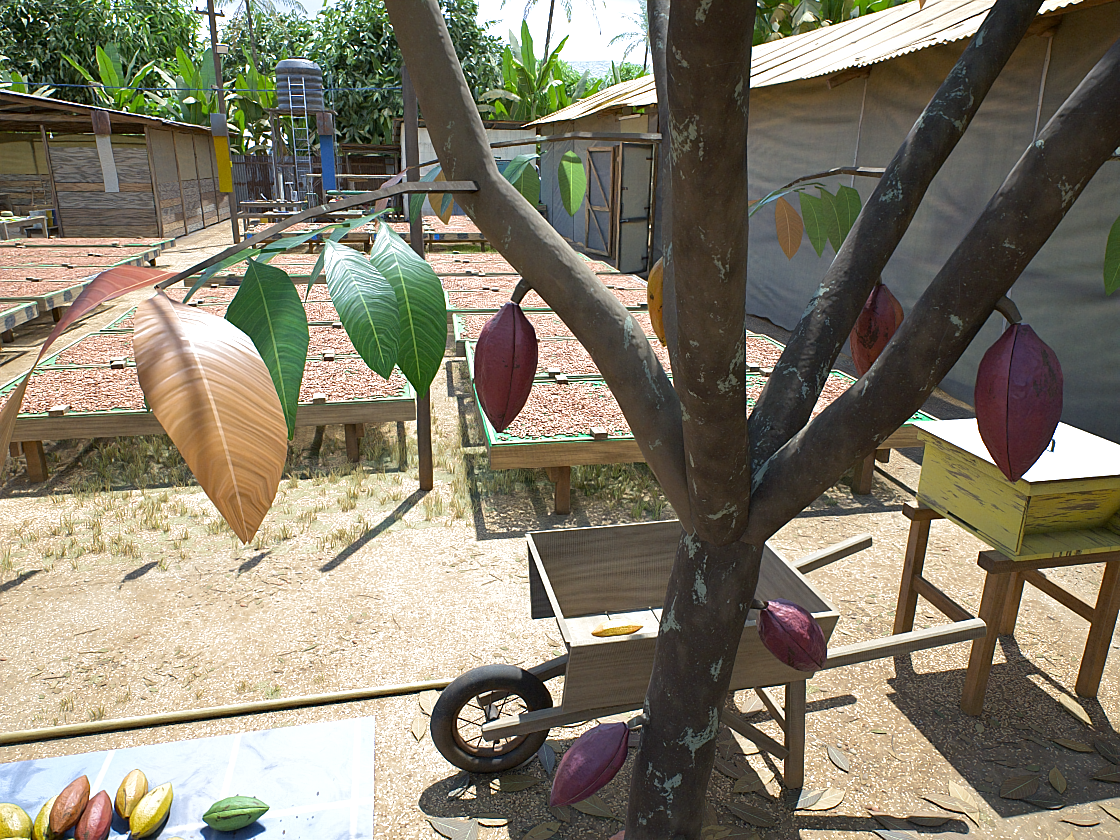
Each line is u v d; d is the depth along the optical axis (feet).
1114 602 8.835
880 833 7.286
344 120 102.579
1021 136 18.029
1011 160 18.363
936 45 19.882
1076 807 7.638
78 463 15.872
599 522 13.575
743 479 3.385
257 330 1.872
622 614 8.547
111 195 54.791
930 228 21.191
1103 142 2.486
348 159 83.764
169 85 124.378
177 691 9.123
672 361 4.121
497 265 35.568
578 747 4.135
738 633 3.938
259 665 9.612
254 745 8.282
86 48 120.857
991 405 2.865
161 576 11.627
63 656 9.733
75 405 15.043
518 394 3.475
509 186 3.269
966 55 3.886
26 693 9.053
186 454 1.528
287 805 7.513
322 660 9.725
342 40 98.748
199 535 12.908
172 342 1.614
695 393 3.001
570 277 3.343
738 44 2.052
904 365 3.074
